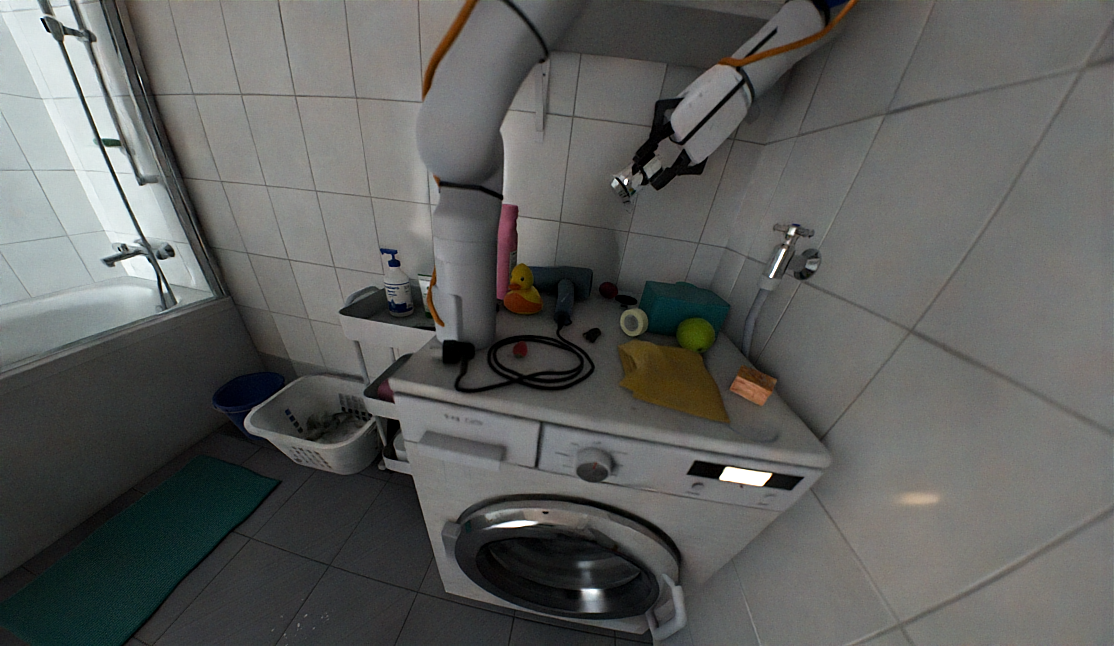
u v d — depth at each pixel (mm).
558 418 341
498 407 347
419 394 357
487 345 450
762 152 633
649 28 465
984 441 208
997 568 178
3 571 543
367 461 1065
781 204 543
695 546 449
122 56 660
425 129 282
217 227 946
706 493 371
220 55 680
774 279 458
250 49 666
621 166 695
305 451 945
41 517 606
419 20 605
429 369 381
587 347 489
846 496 323
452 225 340
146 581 637
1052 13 181
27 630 479
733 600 470
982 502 200
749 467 336
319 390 1180
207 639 580
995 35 222
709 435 332
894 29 332
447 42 245
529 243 822
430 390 351
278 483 959
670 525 426
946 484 229
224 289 1061
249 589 690
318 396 1184
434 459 427
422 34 616
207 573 696
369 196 821
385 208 831
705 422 351
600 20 463
